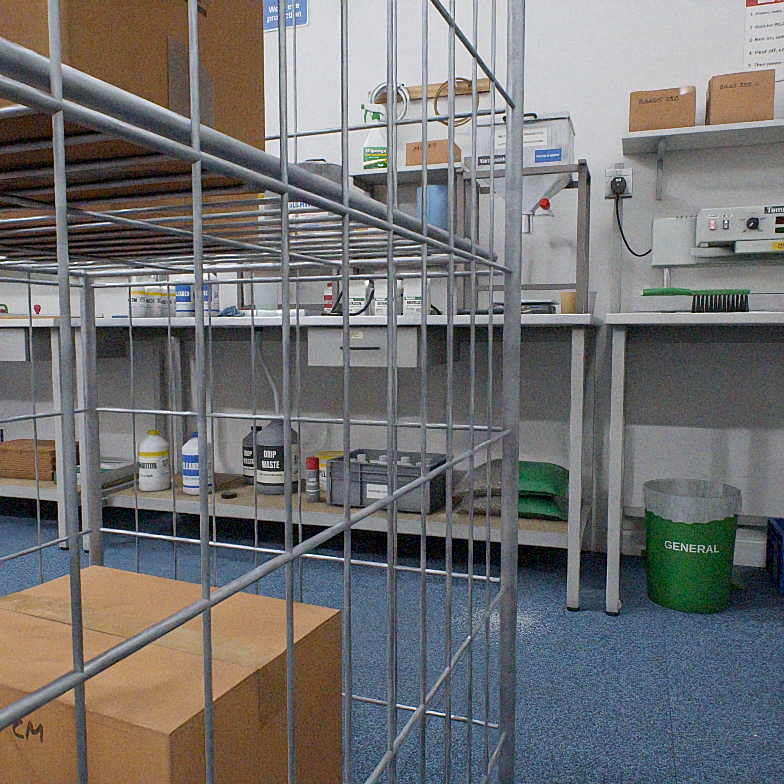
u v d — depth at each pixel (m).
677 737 1.499
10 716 0.230
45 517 3.295
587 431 2.712
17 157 0.407
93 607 0.939
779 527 2.381
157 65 0.382
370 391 3.039
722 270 2.571
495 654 1.887
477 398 2.894
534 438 2.833
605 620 2.110
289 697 0.403
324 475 2.887
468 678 0.764
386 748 1.459
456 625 2.074
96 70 0.336
